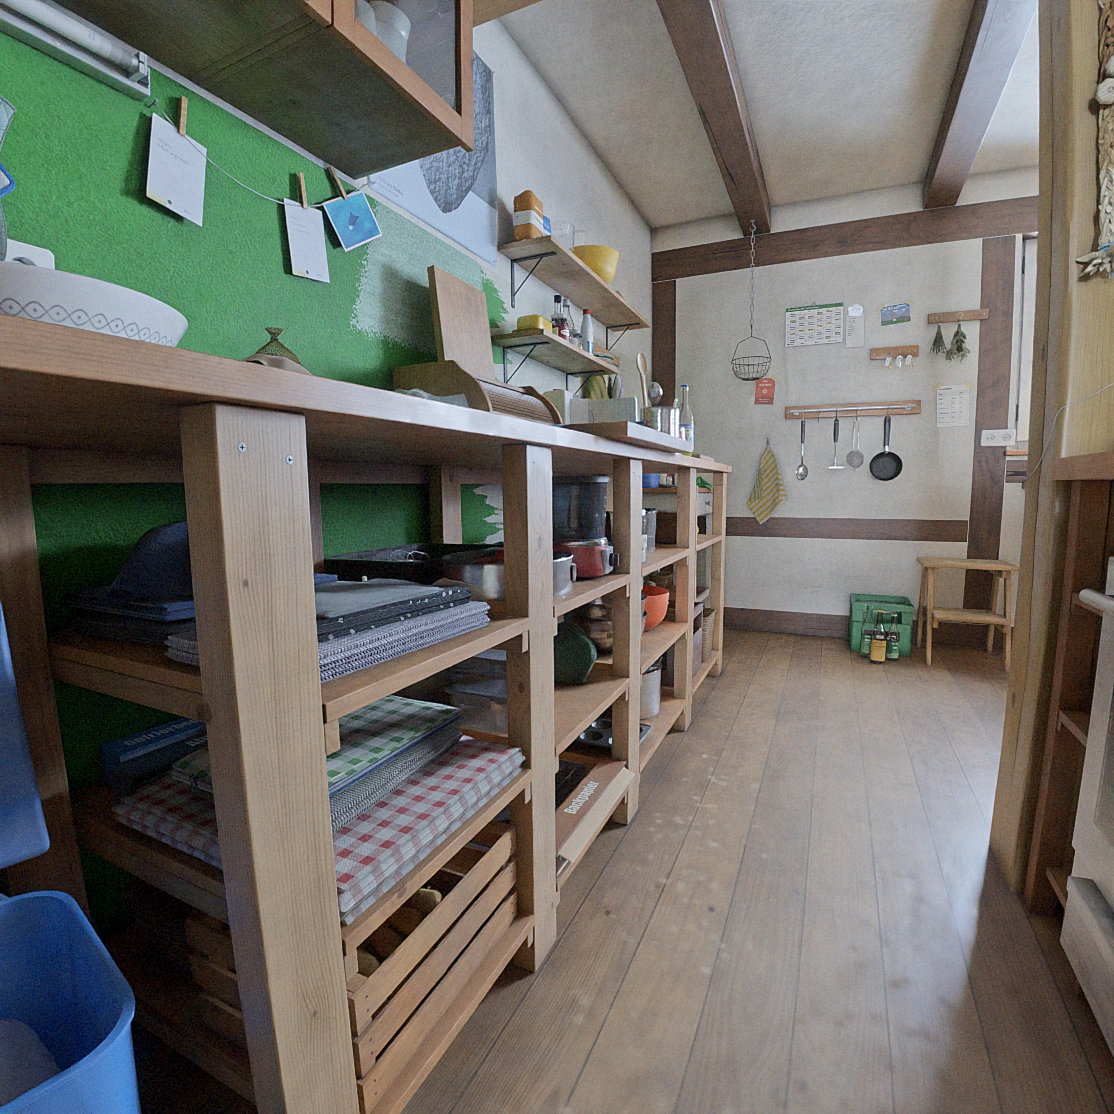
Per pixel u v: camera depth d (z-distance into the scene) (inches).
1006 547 114.26
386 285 57.32
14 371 12.17
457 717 37.26
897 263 116.57
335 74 38.36
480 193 70.71
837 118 93.20
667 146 102.54
